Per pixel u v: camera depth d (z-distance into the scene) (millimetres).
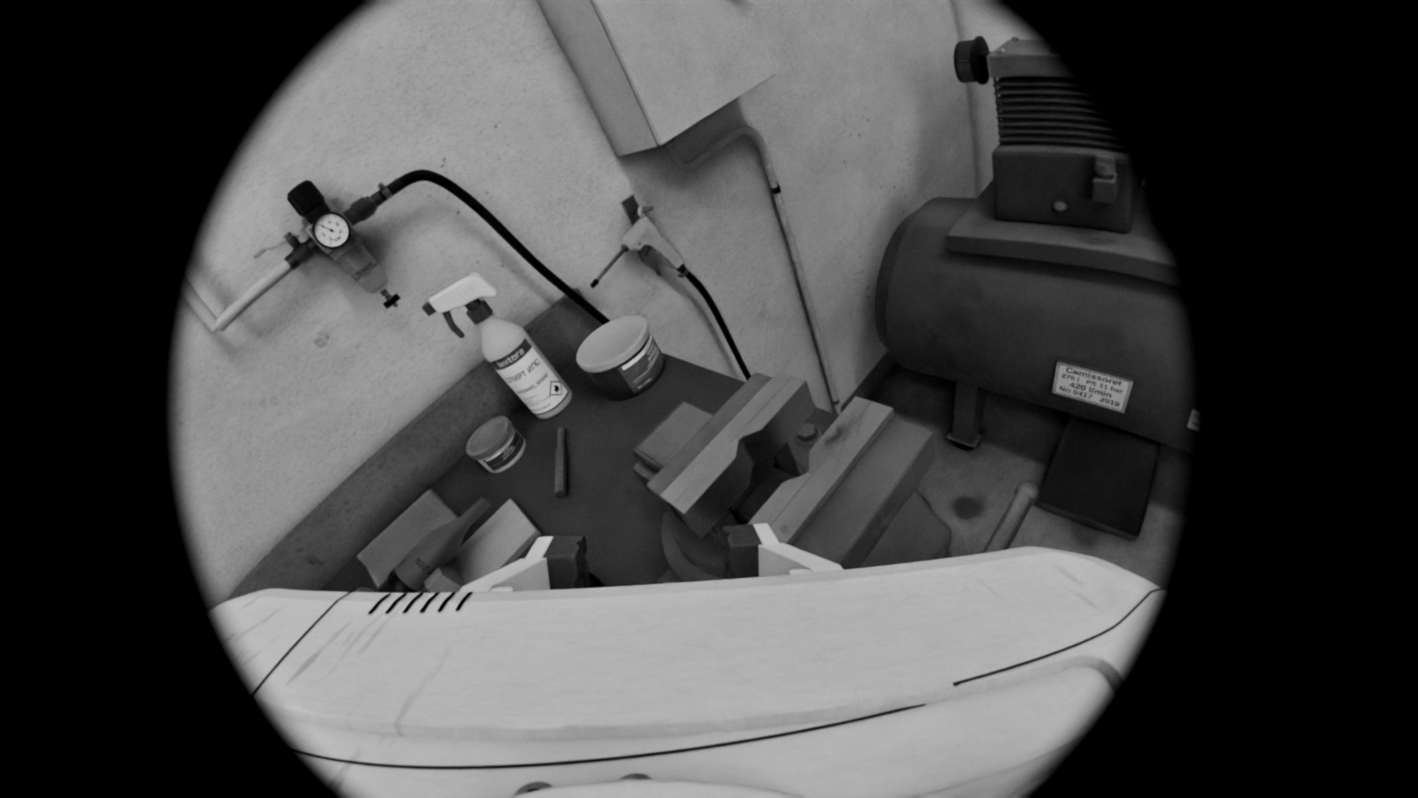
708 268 980
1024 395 1025
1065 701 54
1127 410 814
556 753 55
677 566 406
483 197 666
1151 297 703
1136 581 70
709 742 57
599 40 594
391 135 563
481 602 87
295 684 61
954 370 1123
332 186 540
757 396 317
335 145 525
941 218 1060
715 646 73
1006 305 923
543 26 631
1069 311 826
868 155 1208
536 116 674
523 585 117
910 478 245
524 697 62
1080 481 1079
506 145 662
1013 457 1215
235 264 492
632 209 825
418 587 479
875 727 57
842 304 1334
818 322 1286
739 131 879
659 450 395
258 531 593
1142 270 684
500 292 728
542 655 72
